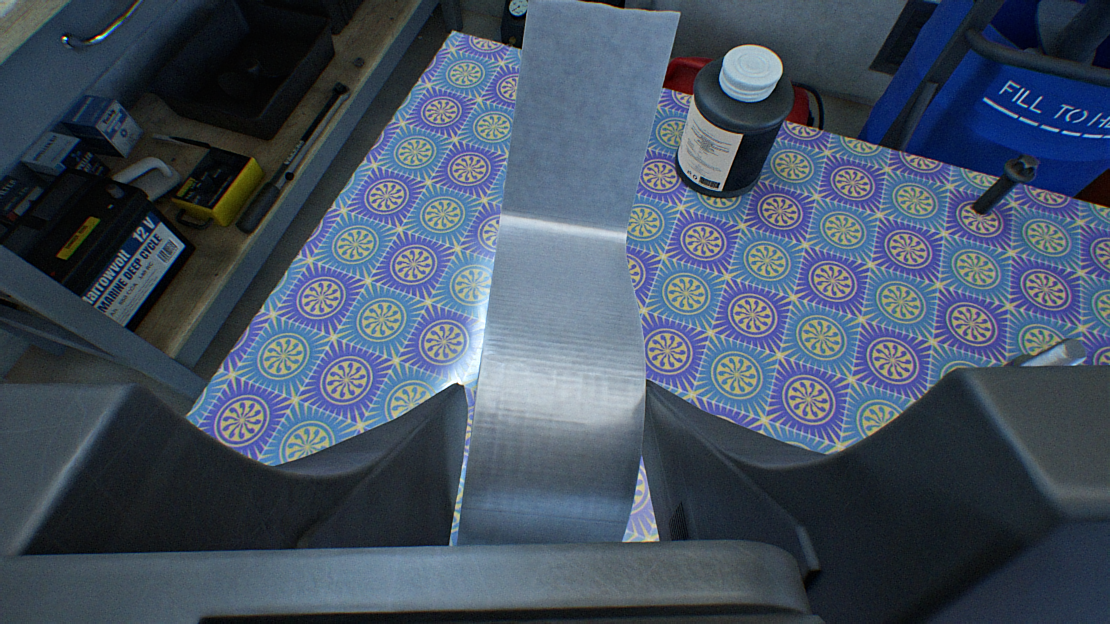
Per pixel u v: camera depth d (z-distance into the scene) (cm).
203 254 125.6
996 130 114.7
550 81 15.8
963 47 98.9
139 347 107.2
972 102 114.9
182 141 138.1
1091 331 53.0
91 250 103.0
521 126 16.3
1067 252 56.8
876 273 55.7
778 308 53.9
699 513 9.8
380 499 8.3
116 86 144.4
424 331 52.7
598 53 15.5
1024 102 108.1
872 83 173.9
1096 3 106.2
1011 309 54.0
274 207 131.5
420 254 56.3
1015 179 53.5
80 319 94.4
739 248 56.8
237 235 127.8
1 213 117.8
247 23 154.9
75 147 126.2
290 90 139.8
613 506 13.5
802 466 6.2
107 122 131.0
